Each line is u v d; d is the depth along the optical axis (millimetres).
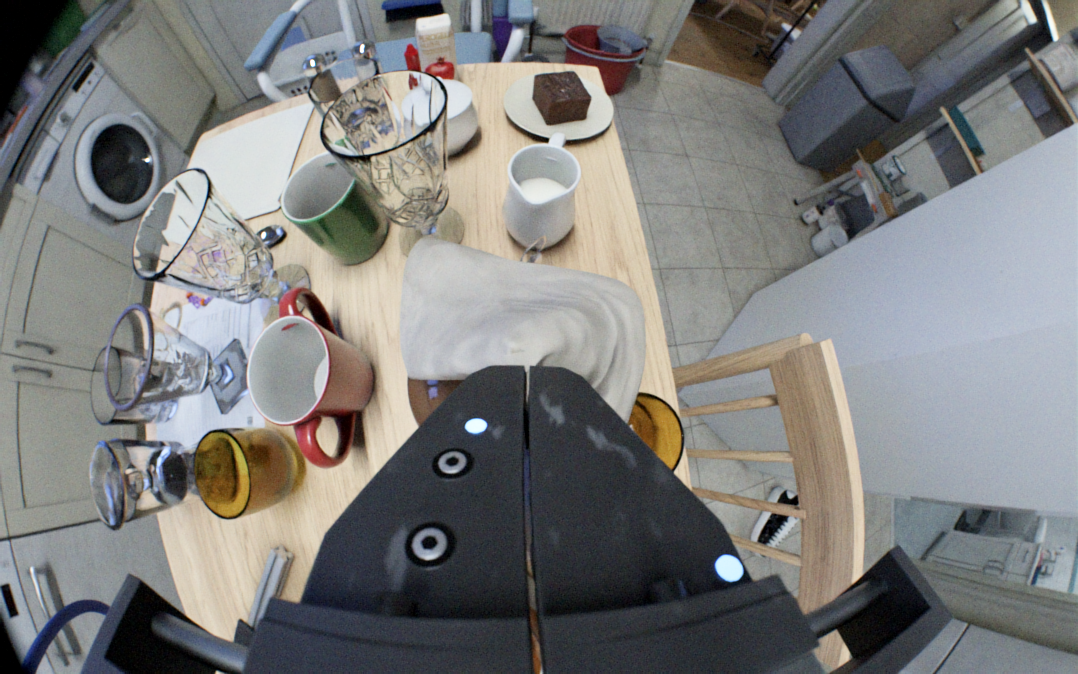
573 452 66
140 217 448
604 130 381
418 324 174
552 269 224
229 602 182
